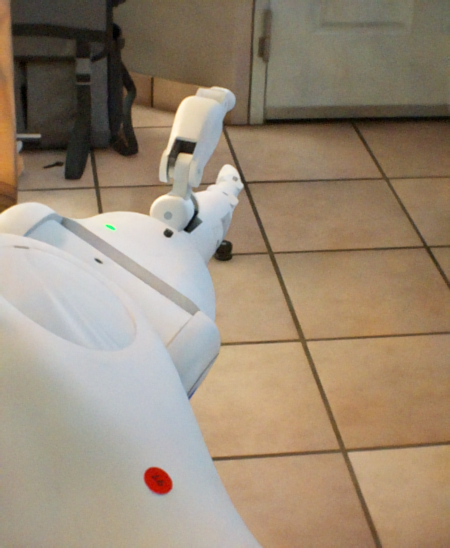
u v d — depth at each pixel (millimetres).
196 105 598
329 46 3183
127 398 387
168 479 371
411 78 3259
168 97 3292
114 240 522
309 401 2207
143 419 385
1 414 371
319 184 2962
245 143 3150
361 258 2659
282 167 3035
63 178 2943
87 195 2870
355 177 3002
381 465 2056
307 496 1982
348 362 2317
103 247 513
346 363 2314
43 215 483
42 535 362
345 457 2075
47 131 3036
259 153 3101
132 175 2969
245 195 2897
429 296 2533
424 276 2603
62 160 3028
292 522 1927
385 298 2520
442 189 2965
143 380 400
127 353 405
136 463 370
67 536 359
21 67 2965
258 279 2568
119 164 3019
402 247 2712
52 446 366
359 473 2037
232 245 2631
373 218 2821
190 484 376
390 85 3260
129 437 375
